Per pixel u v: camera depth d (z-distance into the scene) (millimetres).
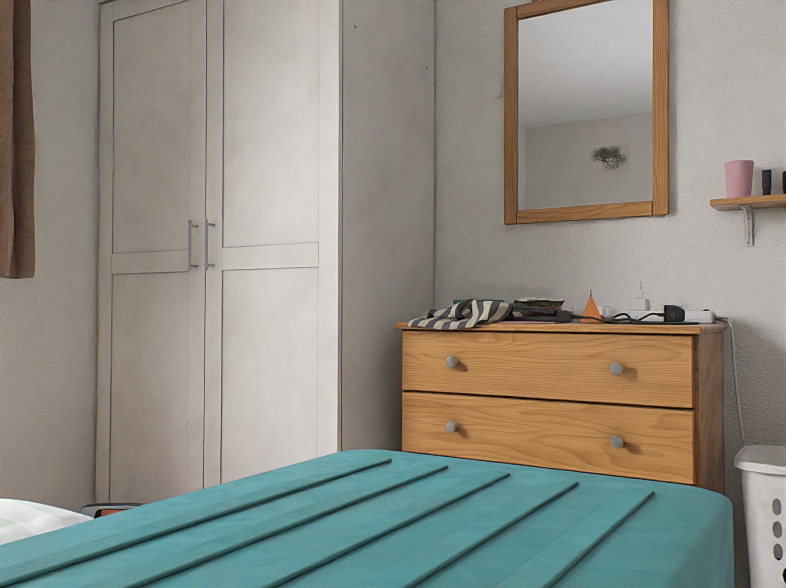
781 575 1760
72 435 2625
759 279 2137
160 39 2556
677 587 404
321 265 2185
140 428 2571
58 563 421
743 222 2161
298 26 2252
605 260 2360
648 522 514
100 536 480
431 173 2636
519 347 2023
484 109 2584
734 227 2173
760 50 2148
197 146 2451
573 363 1946
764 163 2136
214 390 2392
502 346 2048
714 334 2018
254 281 2322
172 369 2498
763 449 2009
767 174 2035
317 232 2201
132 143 2620
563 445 1956
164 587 392
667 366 1827
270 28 2308
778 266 2113
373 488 595
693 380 1806
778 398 2107
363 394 2257
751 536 1806
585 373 1930
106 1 2690
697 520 520
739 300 2162
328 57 2186
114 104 2671
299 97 2245
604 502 567
